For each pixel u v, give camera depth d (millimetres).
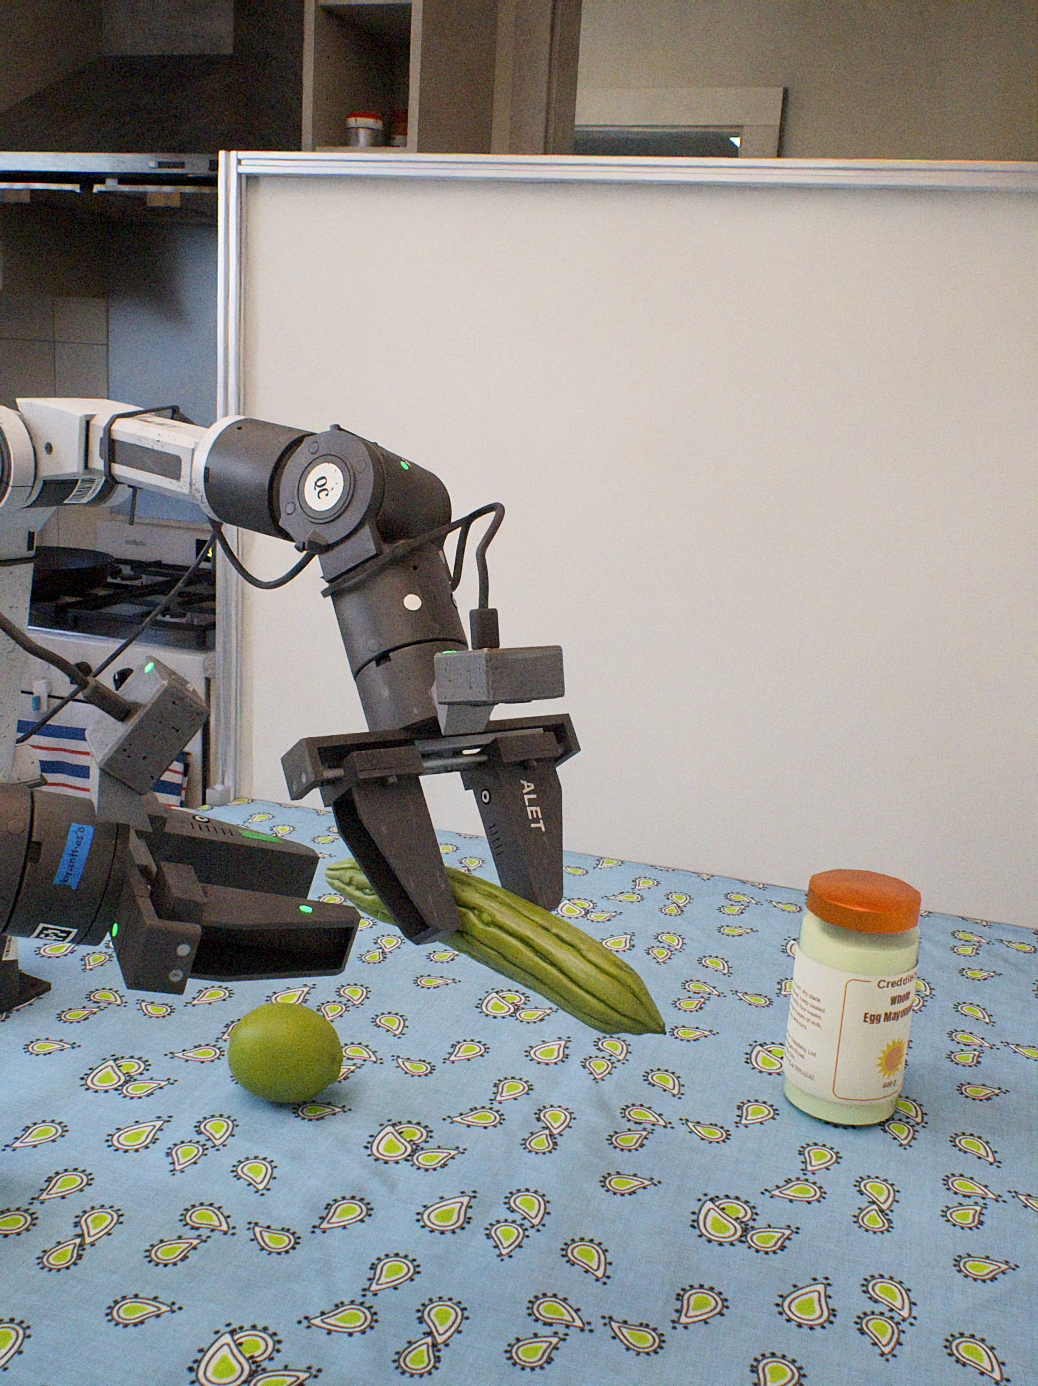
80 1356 638
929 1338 684
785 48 3717
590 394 1233
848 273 1144
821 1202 791
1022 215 1095
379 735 619
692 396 1205
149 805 585
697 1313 692
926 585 1177
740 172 1139
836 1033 854
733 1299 704
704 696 1258
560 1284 708
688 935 1152
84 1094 858
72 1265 700
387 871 617
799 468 1189
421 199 1244
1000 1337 688
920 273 1127
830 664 1216
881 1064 857
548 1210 769
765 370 1181
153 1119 835
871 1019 847
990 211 1101
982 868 1212
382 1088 885
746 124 3772
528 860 634
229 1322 666
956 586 1169
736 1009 1024
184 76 2268
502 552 1290
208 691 2156
